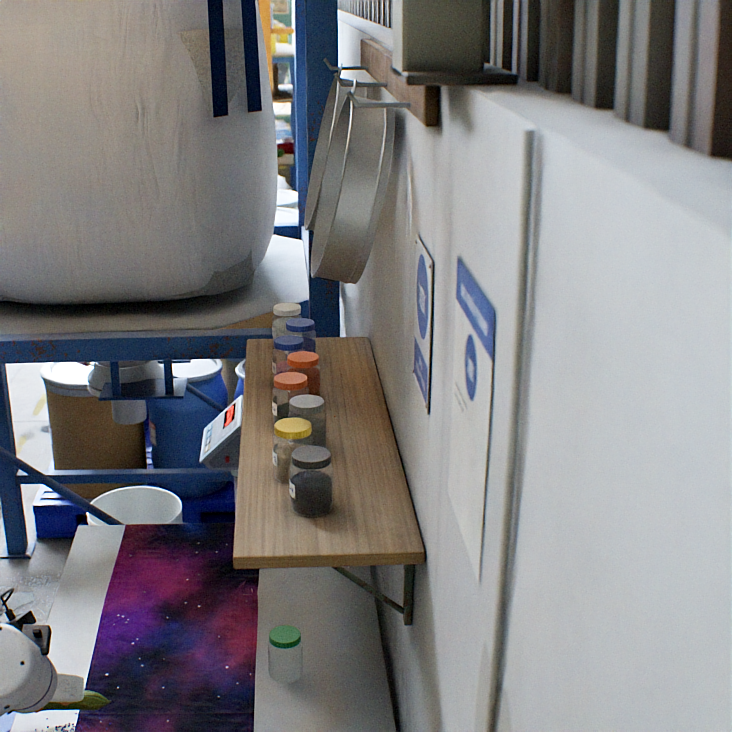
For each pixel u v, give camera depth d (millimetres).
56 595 2189
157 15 2405
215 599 2167
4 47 2412
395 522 1530
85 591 2203
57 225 2513
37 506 4045
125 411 3126
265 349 2254
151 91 2424
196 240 2559
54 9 2391
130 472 3872
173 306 2747
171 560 2319
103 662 1963
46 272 2565
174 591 2198
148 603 2155
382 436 1818
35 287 2593
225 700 1852
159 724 1790
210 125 2501
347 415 1908
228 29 2481
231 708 1830
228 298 2789
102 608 2139
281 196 4585
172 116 2448
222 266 2635
